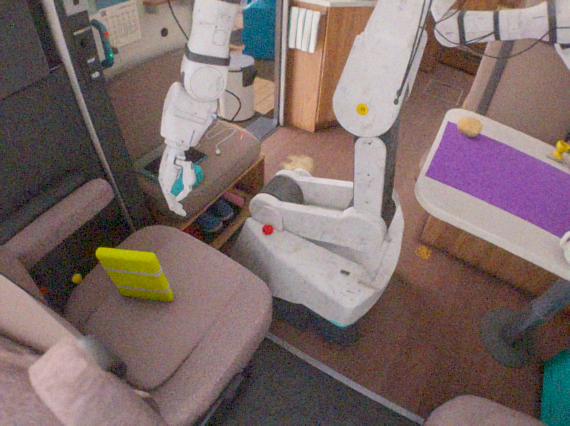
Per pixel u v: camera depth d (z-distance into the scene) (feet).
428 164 2.905
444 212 2.486
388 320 4.374
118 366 0.789
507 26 2.225
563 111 4.155
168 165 2.164
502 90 4.578
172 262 3.032
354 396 3.659
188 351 2.467
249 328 2.575
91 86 2.549
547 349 3.979
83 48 2.318
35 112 2.335
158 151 4.710
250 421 3.428
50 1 1.959
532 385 3.632
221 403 2.380
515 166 2.978
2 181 2.298
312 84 6.706
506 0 9.694
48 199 2.594
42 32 2.140
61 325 1.883
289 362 3.943
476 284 4.795
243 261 4.233
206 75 1.920
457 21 2.436
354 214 3.183
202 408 2.222
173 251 3.124
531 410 3.402
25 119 2.281
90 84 2.532
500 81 4.514
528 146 3.290
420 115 8.439
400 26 1.937
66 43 2.198
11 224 2.374
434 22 2.593
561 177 2.917
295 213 3.606
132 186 3.517
